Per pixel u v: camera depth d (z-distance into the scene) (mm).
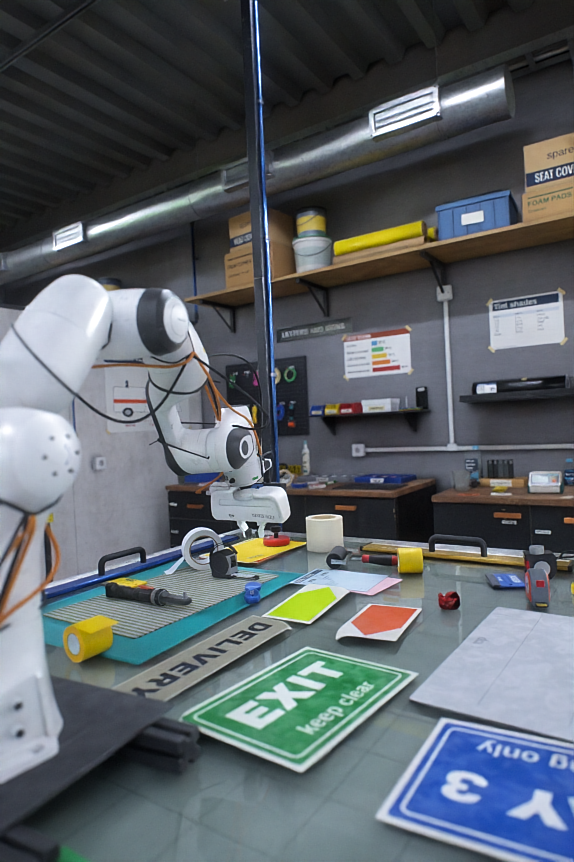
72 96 4092
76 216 5709
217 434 1172
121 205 4928
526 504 2784
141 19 3273
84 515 3829
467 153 3536
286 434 4349
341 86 4008
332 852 532
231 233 4171
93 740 645
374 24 3403
